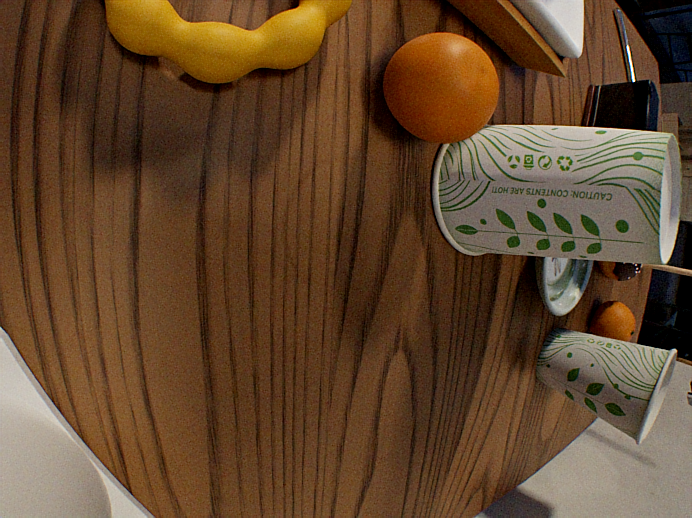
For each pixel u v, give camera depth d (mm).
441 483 237
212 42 97
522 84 205
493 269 215
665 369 170
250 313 144
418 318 189
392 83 128
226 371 143
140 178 115
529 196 133
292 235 147
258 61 112
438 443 222
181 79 115
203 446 143
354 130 152
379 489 204
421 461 218
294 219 147
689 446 323
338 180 153
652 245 95
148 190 118
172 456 136
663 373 169
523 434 290
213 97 122
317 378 165
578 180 113
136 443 128
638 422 175
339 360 169
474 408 235
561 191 120
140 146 113
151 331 126
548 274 237
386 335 180
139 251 119
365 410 183
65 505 80
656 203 89
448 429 224
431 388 206
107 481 117
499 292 222
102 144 107
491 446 262
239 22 120
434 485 233
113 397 121
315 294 157
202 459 143
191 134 121
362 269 166
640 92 205
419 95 121
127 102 108
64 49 92
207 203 129
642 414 173
